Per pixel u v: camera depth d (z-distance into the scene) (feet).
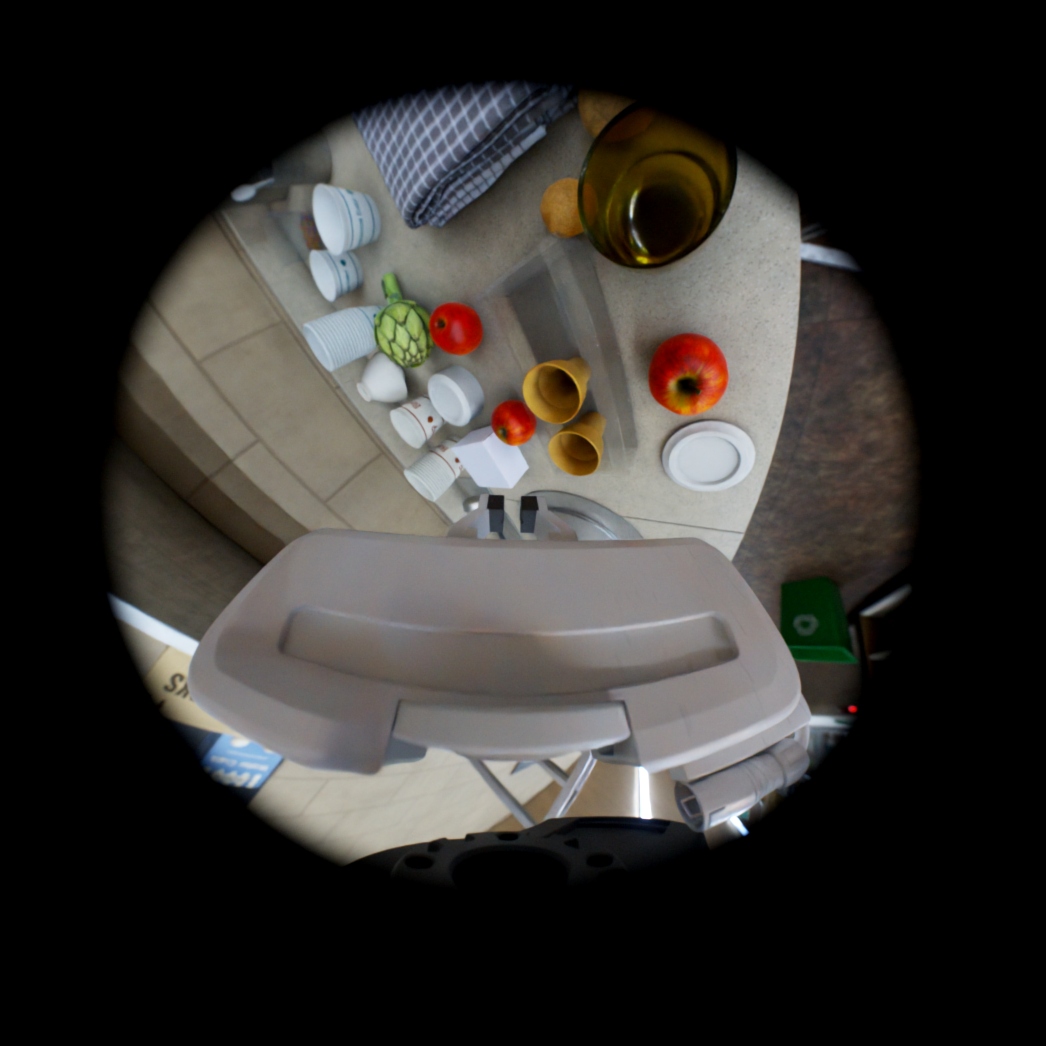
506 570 0.229
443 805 2.277
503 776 3.643
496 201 0.414
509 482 1.234
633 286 0.445
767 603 4.015
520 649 0.164
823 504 2.052
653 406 0.666
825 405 1.480
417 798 1.918
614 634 0.174
